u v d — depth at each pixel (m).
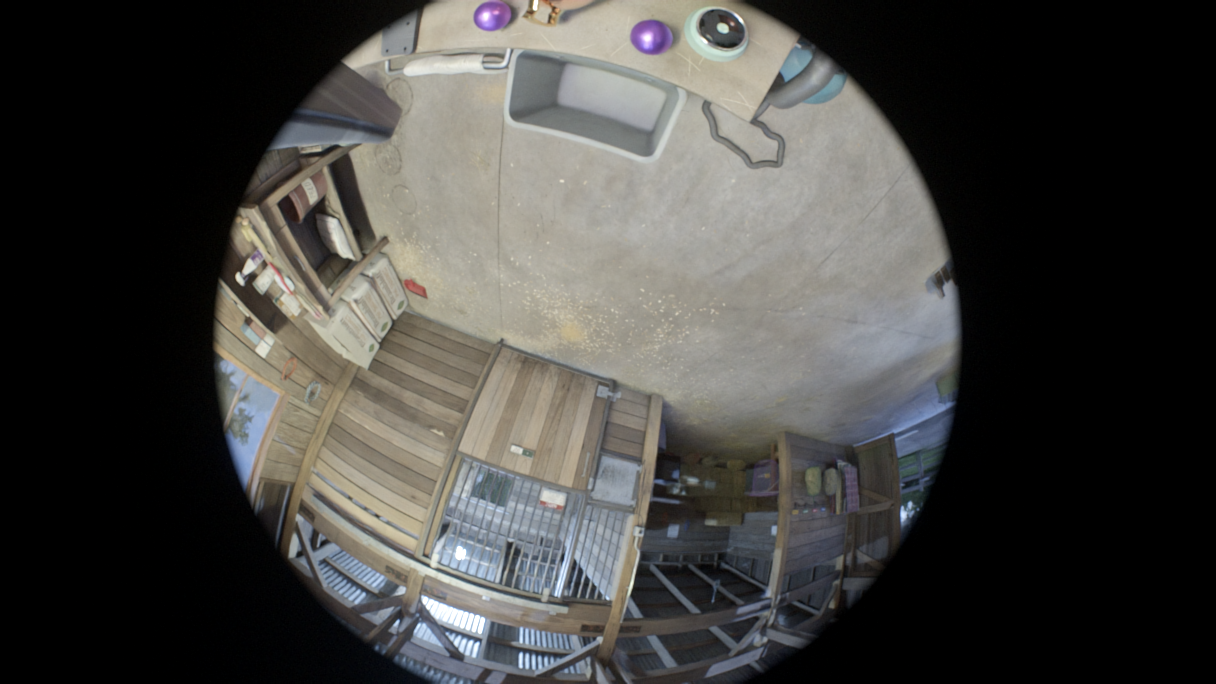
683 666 1.189
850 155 0.534
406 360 2.294
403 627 0.924
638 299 1.678
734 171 0.855
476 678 0.806
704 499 5.167
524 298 1.947
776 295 1.317
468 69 0.227
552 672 1.034
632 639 2.039
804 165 0.692
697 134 0.778
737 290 1.388
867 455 2.716
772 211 0.934
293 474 1.193
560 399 2.437
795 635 1.021
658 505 5.319
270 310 0.922
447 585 1.331
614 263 1.477
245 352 0.723
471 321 2.435
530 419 2.263
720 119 0.692
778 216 0.940
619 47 0.155
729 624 2.227
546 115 0.333
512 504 4.605
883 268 0.831
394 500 1.607
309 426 1.481
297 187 0.669
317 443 1.507
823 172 0.669
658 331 1.902
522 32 0.145
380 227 1.550
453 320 2.509
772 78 0.132
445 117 0.851
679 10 0.101
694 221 1.123
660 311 1.720
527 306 2.023
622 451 2.420
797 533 2.190
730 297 1.448
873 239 0.755
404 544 1.432
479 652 1.288
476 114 0.845
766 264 1.178
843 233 0.834
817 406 2.248
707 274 1.363
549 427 2.270
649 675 1.088
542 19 0.131
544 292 1.837
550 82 0.318
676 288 1.515
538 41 0.156
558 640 1.867
